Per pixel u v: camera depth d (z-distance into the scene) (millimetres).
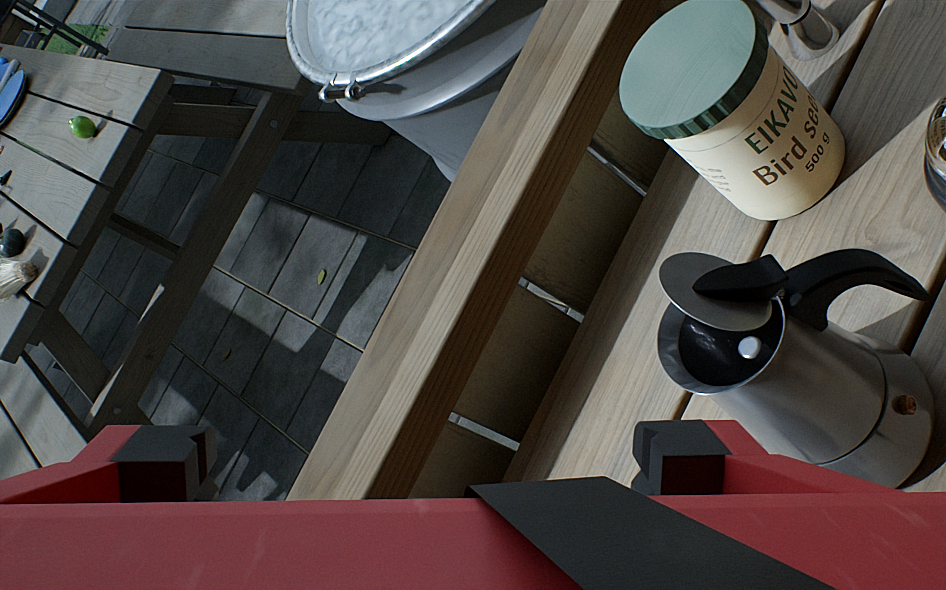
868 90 668
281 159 3212
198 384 2959
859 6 705
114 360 3463
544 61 756
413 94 1202
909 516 84
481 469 798
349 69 1272
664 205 756
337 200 2845
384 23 1258
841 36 705
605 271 832
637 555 63
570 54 737
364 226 2682
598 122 737
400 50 1198
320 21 1400
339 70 1291
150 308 2451
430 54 1119
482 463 797
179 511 84
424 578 72
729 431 132
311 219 2905
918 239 597
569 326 821
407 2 1238
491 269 707
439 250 747
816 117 627
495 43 1120
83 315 3854
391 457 692
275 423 2575
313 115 2629
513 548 77
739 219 699
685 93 584
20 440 2572
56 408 2494
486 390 780
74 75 2591
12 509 85
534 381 811
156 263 3566
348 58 1288
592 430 711
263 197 3189
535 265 780
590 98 726
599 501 81
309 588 71
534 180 711
